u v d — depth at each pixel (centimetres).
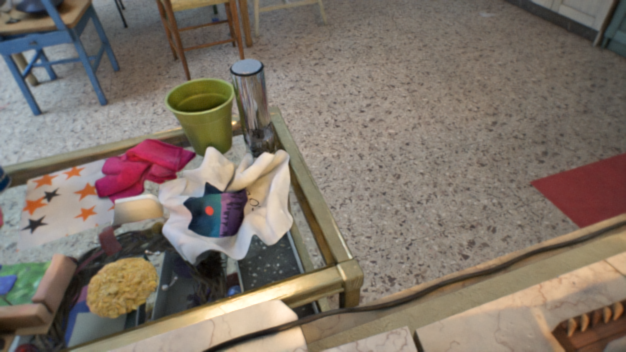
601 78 218.5
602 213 147.4
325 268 53.8
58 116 212.9
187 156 70.4
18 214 159.7
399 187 162.0
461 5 307.3
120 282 50.3
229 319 32.9
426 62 240.8
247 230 53.7
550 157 171.8
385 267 133.9
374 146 182.5
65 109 217.9
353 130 192.4
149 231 83.0
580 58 236.4
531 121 191.8
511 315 32.2
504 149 177.1
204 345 31.4
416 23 285.2
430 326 31.8
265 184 61.6
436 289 36.9
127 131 199.8
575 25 259.8
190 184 61.6
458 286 37.2
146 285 50.8
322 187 163.9
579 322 29.7
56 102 223.9
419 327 33.8
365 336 33.4
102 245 77.8
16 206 163.2
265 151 70.1
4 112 218.3
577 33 259.9
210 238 55.0
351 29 282.1
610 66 227.9
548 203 152.2
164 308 79.8
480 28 274.2
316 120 200.0
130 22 309.9
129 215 59.2
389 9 307.4
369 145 183.2
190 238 52.1
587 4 242.3
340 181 166.1
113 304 48.7
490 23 279.7
